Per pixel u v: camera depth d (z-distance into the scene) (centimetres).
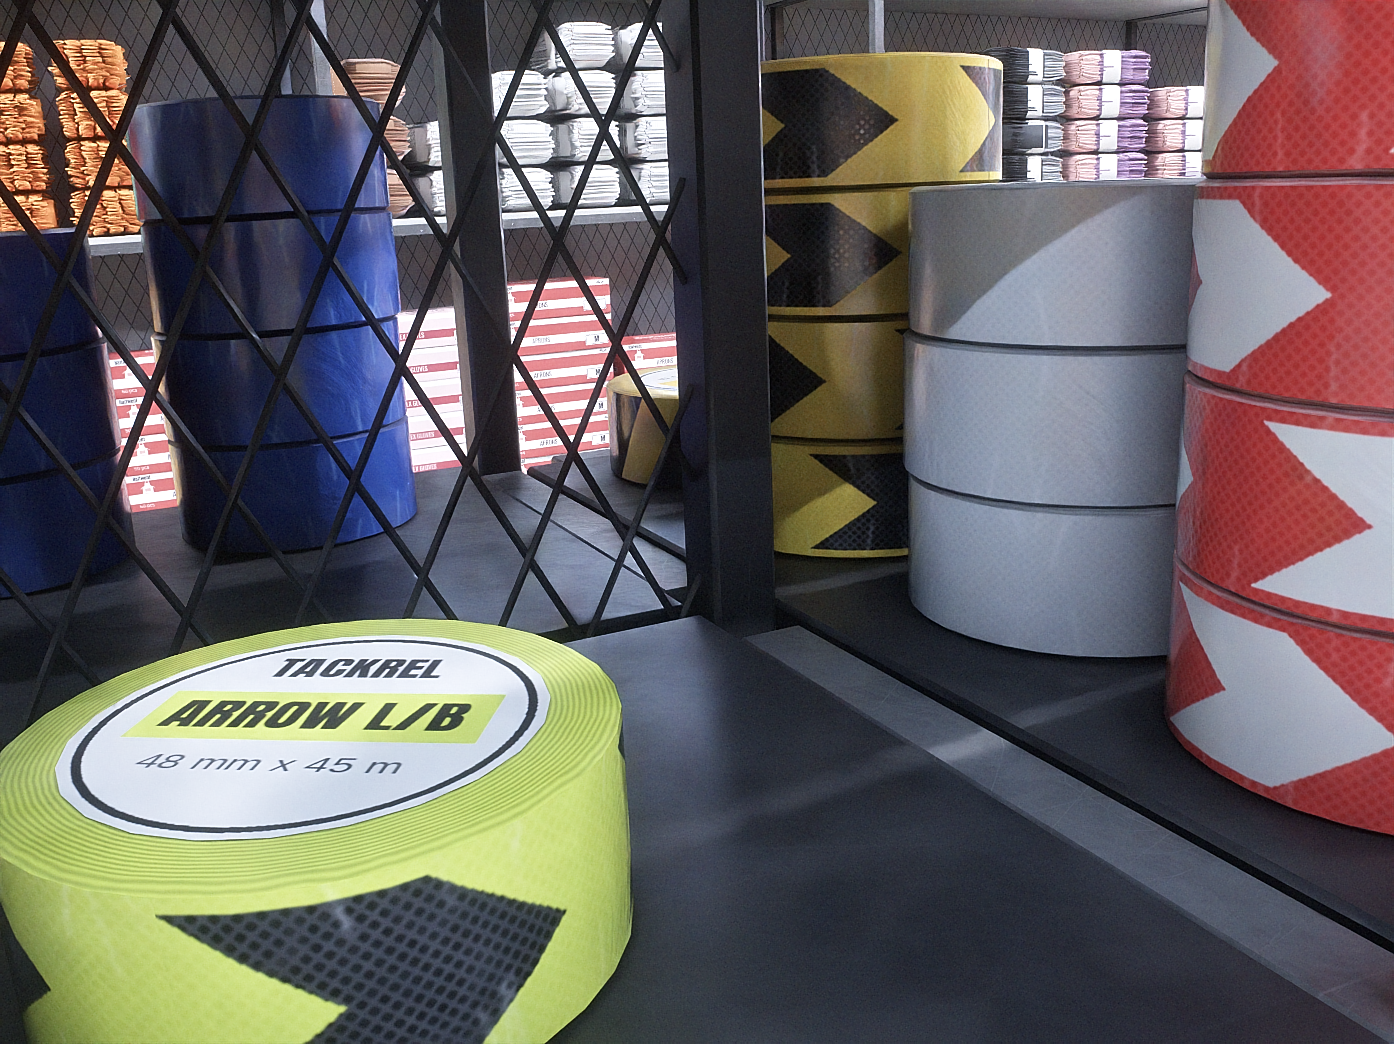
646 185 251.0
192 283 34.1
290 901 18.3
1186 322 34.8
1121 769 30.6
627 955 24.0
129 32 240.6
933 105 44.6
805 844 27.9
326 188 50.6
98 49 200.7
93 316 33.3
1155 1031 21.1
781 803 29.8
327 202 50.7
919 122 44.6
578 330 249.2
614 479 64.4
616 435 63.7
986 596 38.8
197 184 48.9
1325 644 26.7
